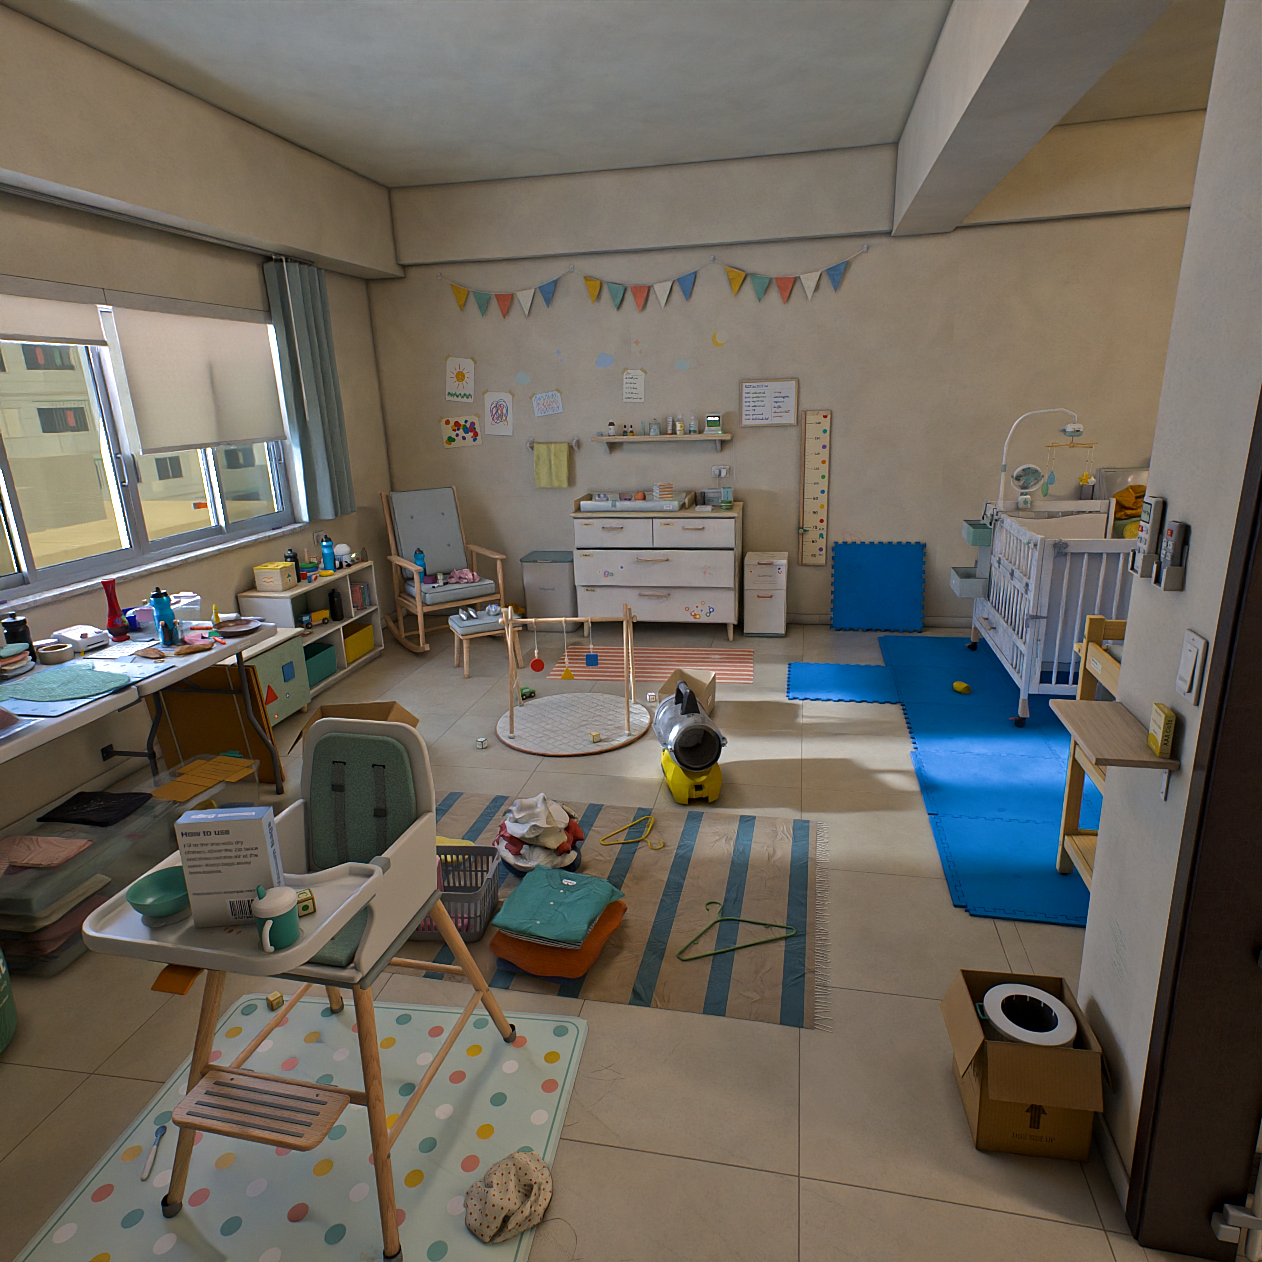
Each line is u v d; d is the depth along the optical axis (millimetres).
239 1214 1778
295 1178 1850
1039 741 3855
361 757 1921
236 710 3590
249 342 4643
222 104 3896
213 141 3909
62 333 3506
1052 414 5194
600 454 5826
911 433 5384
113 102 3366
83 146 3231
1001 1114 1828
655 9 3037
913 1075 2058
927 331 5200
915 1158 1846
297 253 4694
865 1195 1767
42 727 2465
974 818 3205
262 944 1420
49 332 3448
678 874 2906
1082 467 5246
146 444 3943
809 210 5042
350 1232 1729
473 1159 1873
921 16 3194
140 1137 1971
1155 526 1605
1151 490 1661
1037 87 2559
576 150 4753
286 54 3348
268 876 1464
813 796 3429
